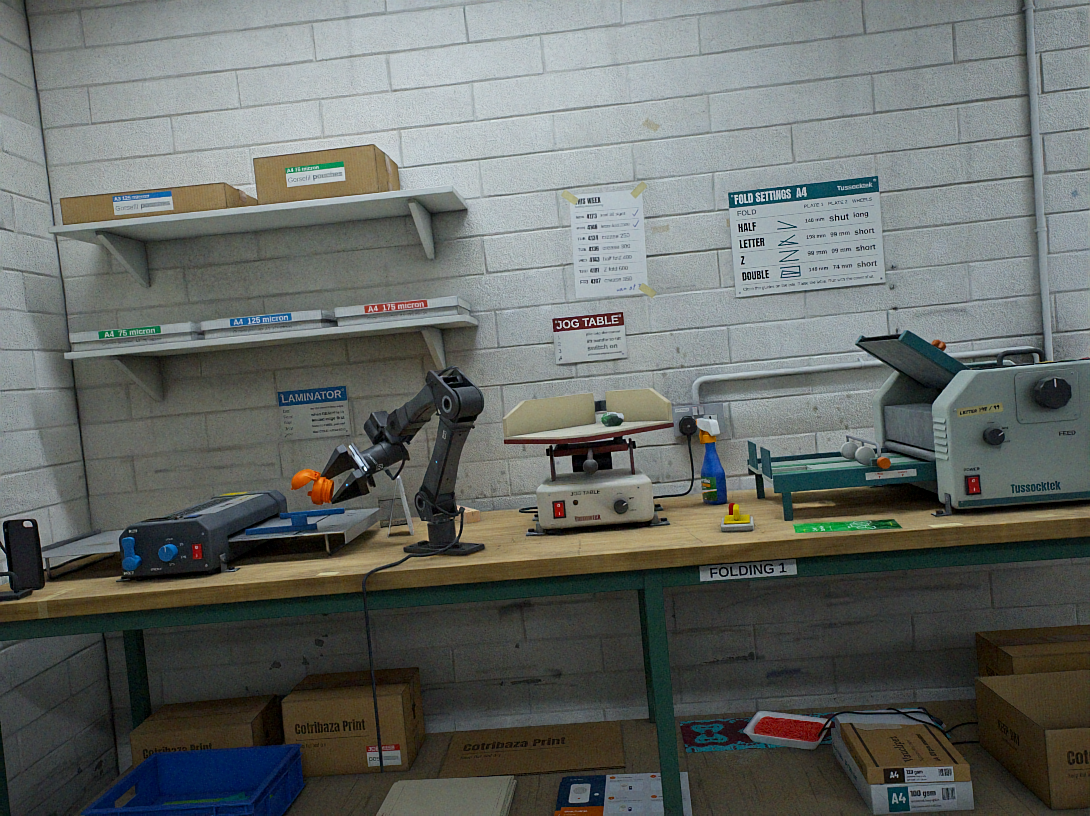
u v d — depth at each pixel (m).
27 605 1.877
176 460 2.616
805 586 2.520
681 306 2.499
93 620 1.904
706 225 2.483
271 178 2.310
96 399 2.621
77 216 2.340
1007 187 2.428
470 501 2.567
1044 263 2.412
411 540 2.154
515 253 2.521
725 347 2.498
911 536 1.754
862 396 2.481
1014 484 1.829
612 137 2.487
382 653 2.610
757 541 1.775
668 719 1.834
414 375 2.558
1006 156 2.424
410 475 2.574
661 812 1.936
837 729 2.151
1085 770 1.836
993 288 2.444
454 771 2.247
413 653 2.602
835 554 1.766
